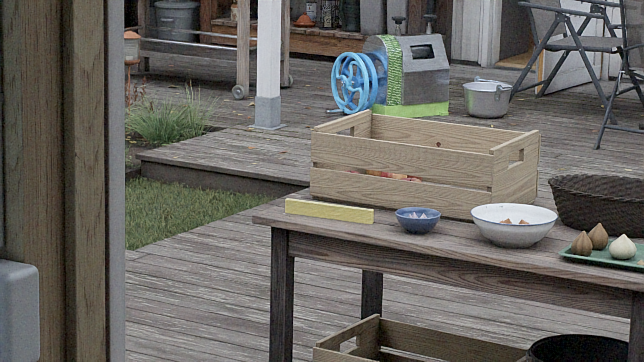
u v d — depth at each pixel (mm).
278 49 8908
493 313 5742
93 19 1300
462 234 3832
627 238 3634
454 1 11311
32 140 1274
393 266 3830
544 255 3667
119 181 1387
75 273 1327
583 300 3594
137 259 6314
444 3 11197
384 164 4010
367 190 4048
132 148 8707
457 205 3935
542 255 3667
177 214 7586
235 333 5456
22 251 1284
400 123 4318
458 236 3816
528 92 10316
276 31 8865
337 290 5978
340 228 3859
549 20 9728
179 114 8811
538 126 9206
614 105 9929
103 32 1347
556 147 8637
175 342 5350
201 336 5417
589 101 10052
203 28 11776
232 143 8528
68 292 1334
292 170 7932
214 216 7504
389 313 5713
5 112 1267
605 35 10789
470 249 3702
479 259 3666
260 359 5205
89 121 1314
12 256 1291
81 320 1341
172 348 5290
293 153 8319
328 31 11279
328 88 10288
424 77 9351
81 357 1348
